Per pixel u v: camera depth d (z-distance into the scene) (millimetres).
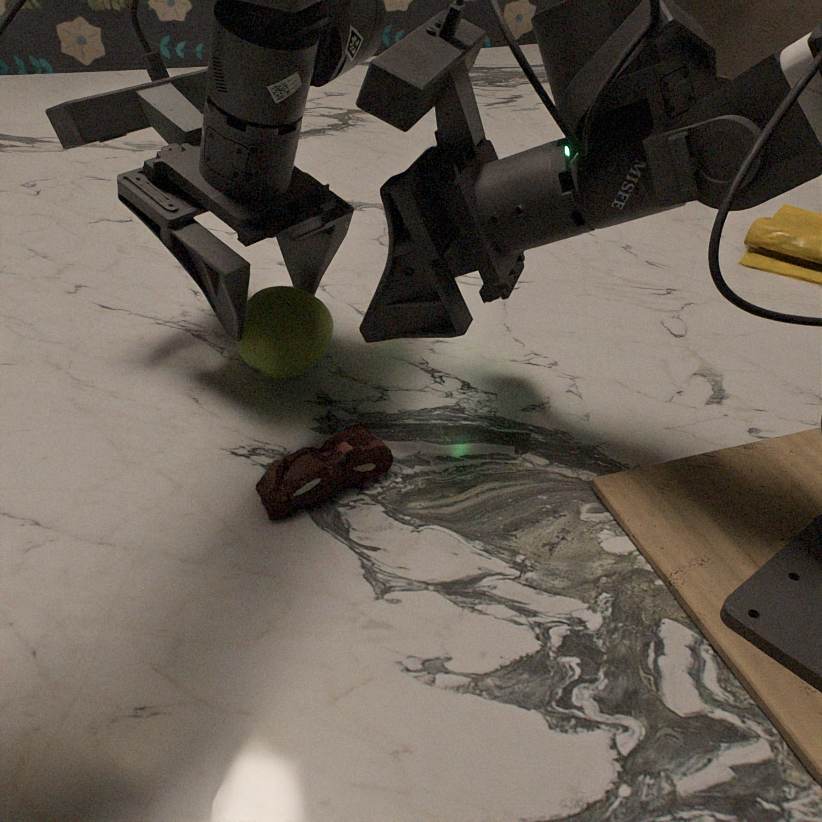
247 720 414
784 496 537
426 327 522
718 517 520
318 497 527
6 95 1016
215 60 478
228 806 383
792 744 414
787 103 341
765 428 602
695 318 710
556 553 504
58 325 664
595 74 424
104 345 646
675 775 403
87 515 512
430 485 543
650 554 496
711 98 391
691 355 668
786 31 1497
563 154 463
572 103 439
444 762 402
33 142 921
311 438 574
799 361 667
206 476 542
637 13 405
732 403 623
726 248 806
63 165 882
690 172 401
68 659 437
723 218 342
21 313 674
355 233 802
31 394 598
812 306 731
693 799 395
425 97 429
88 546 494
